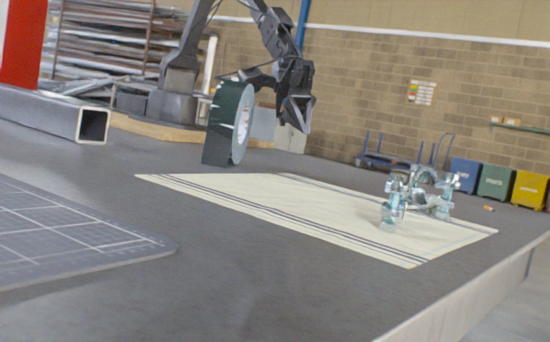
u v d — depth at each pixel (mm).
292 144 10747
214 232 480
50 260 334
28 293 288
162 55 13959
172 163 846
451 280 468
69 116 879
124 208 508
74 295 296
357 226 619
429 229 685
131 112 1437
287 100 991
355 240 548
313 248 489
